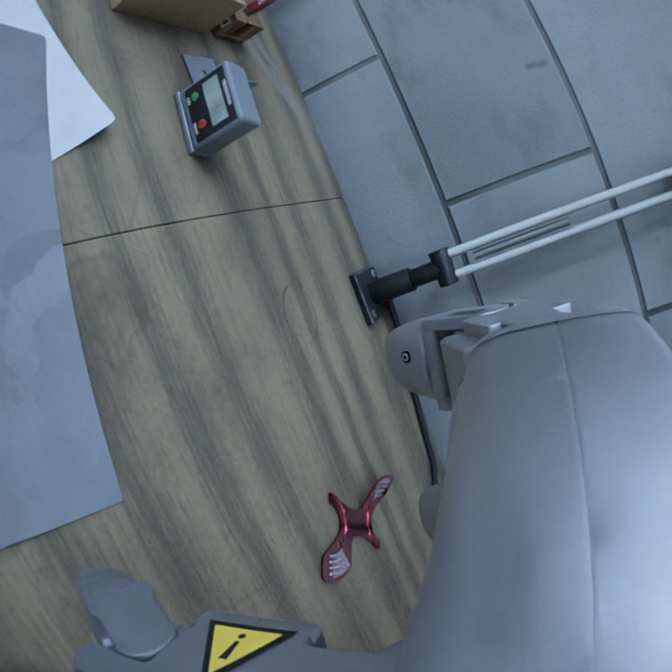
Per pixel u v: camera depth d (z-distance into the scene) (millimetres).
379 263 672
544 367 61
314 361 478
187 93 387
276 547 353
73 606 203
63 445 231
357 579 431
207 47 464
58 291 254
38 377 229
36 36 265
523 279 605
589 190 546
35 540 199
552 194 565
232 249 415
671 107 474
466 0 537
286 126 571
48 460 221
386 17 580
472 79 565
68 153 282
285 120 574
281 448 396
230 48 506
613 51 485
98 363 269
